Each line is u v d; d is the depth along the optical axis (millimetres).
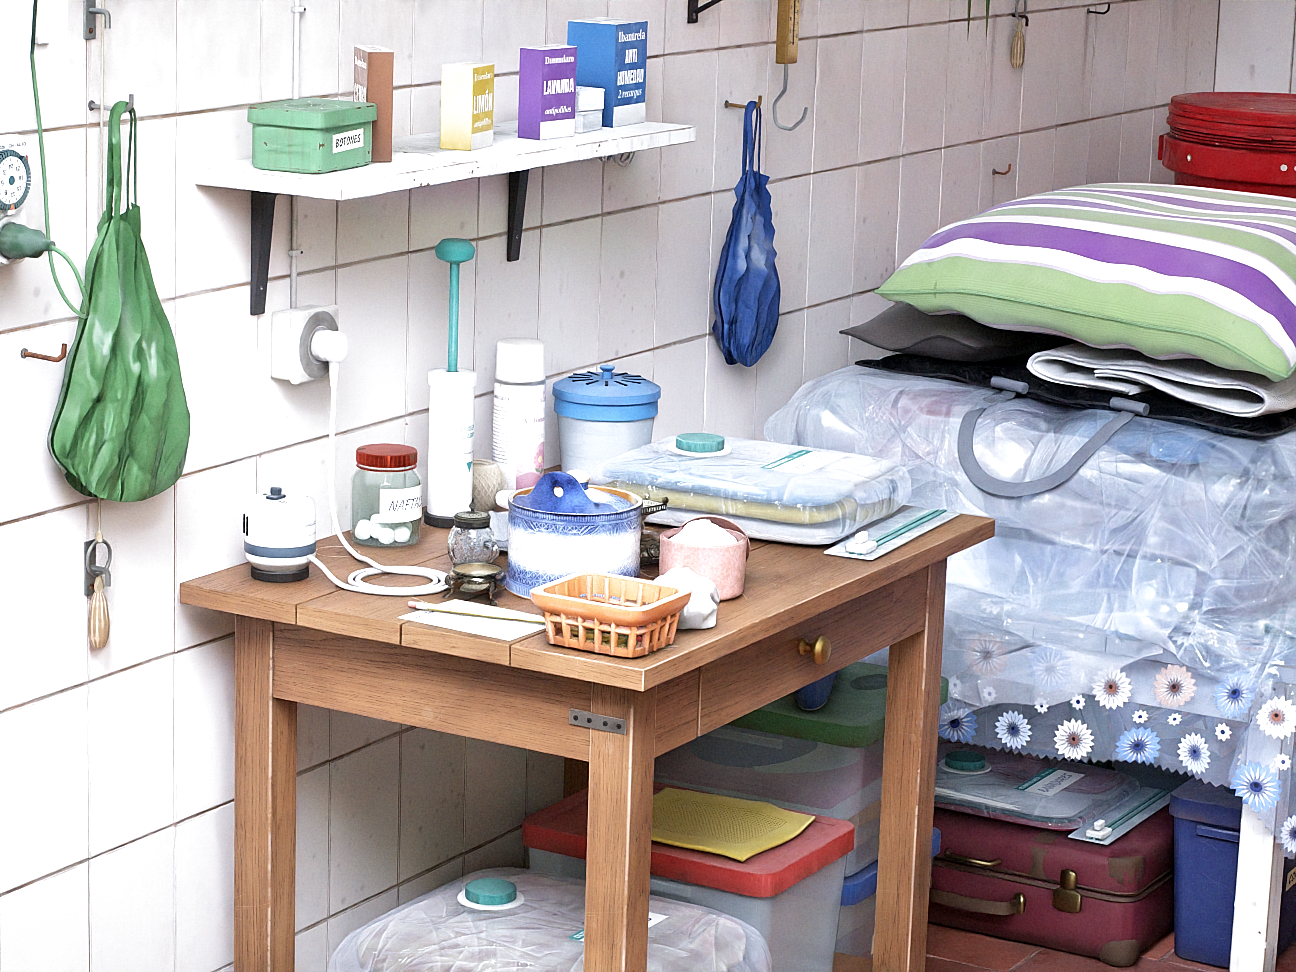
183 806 3828
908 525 4102
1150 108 6147
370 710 3690
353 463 4036
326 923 4122
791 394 5028
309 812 4055
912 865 4214
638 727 3530
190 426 3743
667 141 4188
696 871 4064
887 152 5202
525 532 3695
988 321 4730
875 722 4432
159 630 3745
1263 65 6357
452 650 3556
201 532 3788
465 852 4390
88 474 3519
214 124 3706
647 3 4496
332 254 3938
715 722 3685
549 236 4358
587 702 3544
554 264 4379
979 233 4753
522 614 3605
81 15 3482
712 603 3593
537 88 4021
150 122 3607
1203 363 4720
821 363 5101
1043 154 5738
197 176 3680
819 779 4547
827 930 4532
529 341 4167
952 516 4187
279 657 3741
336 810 4106
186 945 3871
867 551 3943
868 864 4534
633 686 3449
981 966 4788
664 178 4601
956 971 4765
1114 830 4889
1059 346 5075
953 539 4080
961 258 4731
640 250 4572
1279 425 4637
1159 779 5140
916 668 4163
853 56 5054
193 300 3716
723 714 3699
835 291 5109
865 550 3941
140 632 3715
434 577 3766
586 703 3545
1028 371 4869
